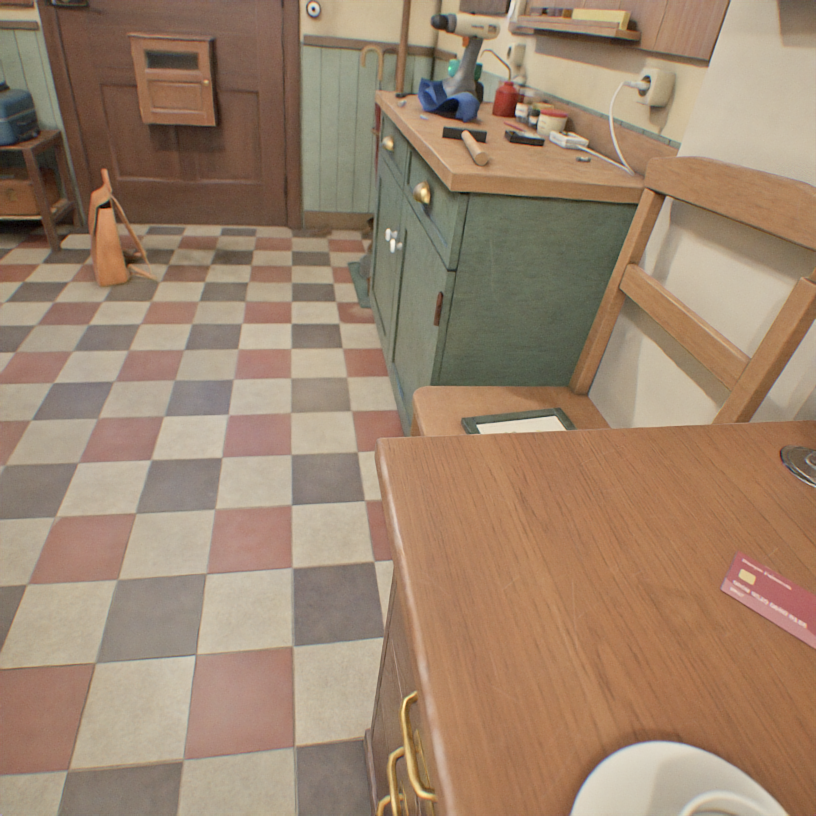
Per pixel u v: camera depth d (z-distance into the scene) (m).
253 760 0.916
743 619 0.380
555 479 0.484
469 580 0.388
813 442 0.572
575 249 1.046
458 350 1.152
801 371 0.679
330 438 1.633
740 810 0.236
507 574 0.395
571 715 0.316
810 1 0.627
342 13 2.445
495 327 1.131
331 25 2.469
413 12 2.491
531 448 0.516
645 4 1.002
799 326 0.623
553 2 1.370
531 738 0.303
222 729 0.952
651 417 0.997
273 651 1.082
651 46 0.995
